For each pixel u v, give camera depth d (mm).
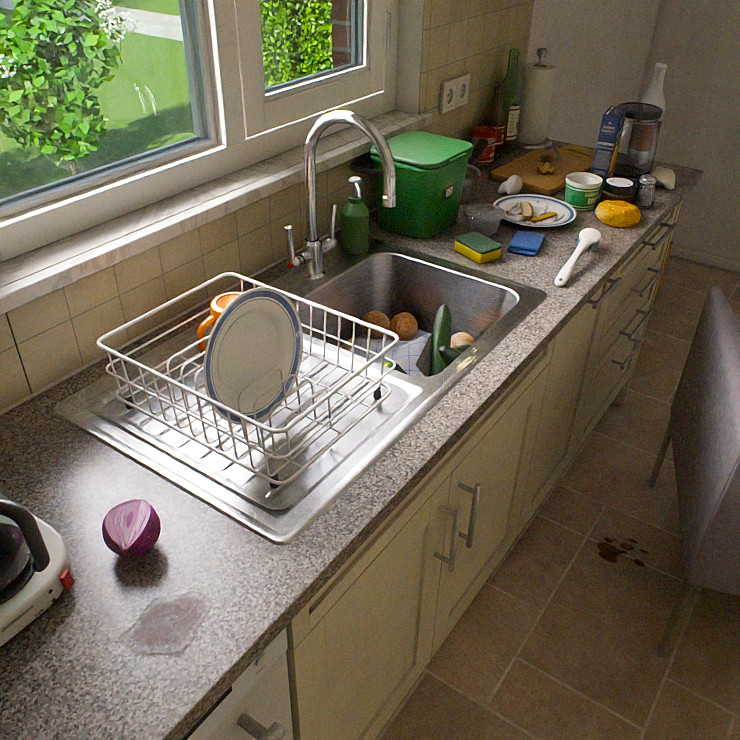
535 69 2167
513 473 1714
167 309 1372
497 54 2124
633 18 3043
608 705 1723
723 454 1515
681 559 2095
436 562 1421
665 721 1693
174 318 1389
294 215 1593
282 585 882
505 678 1776
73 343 1218
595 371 2055
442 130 2009
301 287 1504
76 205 1220
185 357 1294
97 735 726
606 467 2415
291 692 1079
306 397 1202
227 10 1342
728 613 1944
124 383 1215
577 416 2064
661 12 3291
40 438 1099
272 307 1076
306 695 1101
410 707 1711
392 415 1160
